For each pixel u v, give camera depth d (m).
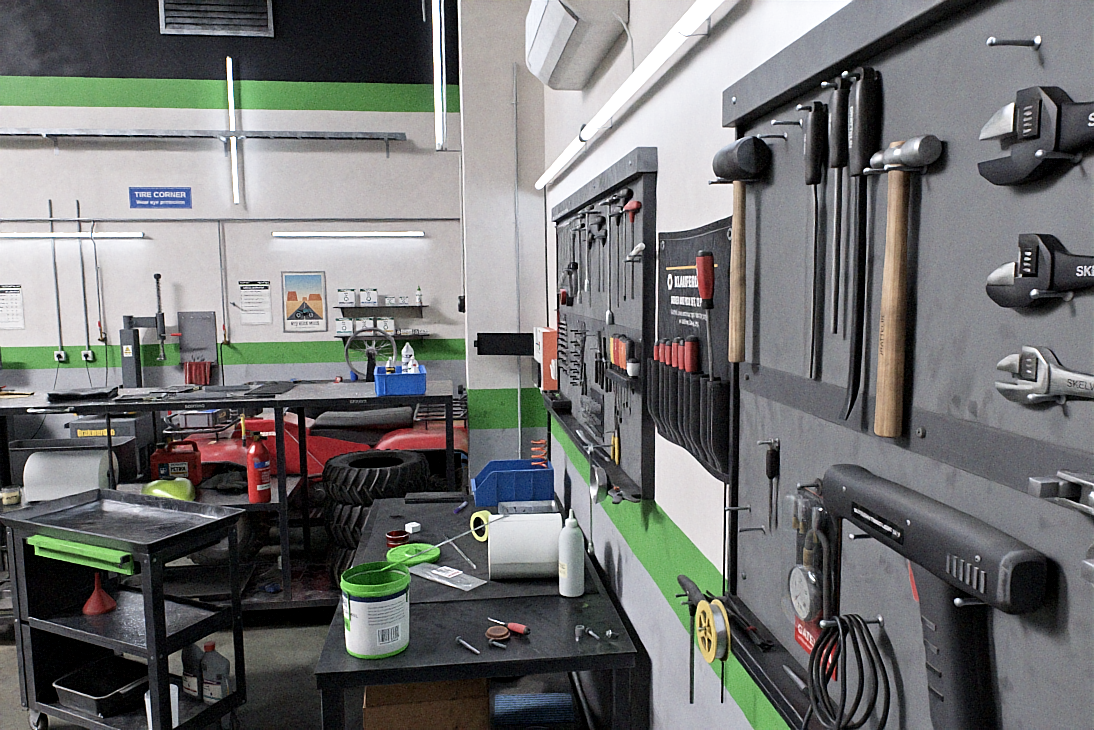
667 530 1.884
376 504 3.443
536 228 4.090
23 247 7.312
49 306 7.395
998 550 0.642
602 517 2.710
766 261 1.204
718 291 1.470
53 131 7.054
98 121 7.276
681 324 1.692
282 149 7.499
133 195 7.377
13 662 3.802
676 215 1.748
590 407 2.527
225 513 3.128
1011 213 0.678
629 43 2.153
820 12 1.059
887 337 0.829
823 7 1.051
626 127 2.212
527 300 4.124
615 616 2.270
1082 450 0.608
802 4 1.112
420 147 7.652
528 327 4.140
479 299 4.093
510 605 2.354
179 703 3.130
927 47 0.791
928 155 0.766
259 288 7.604
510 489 3.379
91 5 7.165
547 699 3.028
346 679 1.972
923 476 0.814
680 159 1.709
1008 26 0.677
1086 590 0.607
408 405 7.905
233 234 7.527
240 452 4.947
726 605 1.313
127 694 3.065
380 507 3.383
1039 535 0.655
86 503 3.376
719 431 1.417
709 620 1.199
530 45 2.730
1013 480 0.681
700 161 1.574
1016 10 0.667
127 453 5.156
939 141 0.765
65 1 7.136
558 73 2.688
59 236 7.340
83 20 7.170
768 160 1.176
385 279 7.745
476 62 3.964
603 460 2.372
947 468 0.774
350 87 7.514
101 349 7.492
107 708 3.034
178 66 7.309
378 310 7.769
